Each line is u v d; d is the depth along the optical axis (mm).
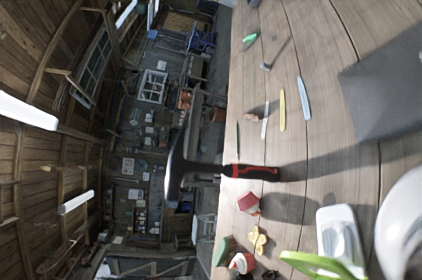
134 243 2604
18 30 576
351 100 198
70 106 1790
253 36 571
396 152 126
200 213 3126
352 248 138
